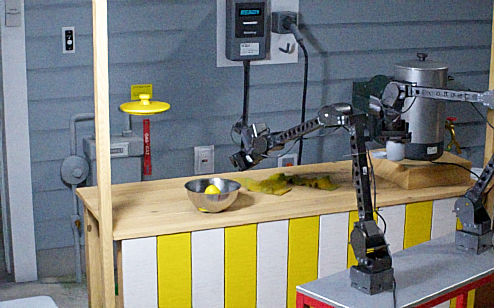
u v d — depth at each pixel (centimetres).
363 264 278.5
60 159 459.4
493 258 304.9
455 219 358.2
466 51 539.7
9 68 436.6
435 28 527.3
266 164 504.4
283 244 330.0
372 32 511.5
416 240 353.0
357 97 510.7
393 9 513.1
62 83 450.2
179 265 315.9
